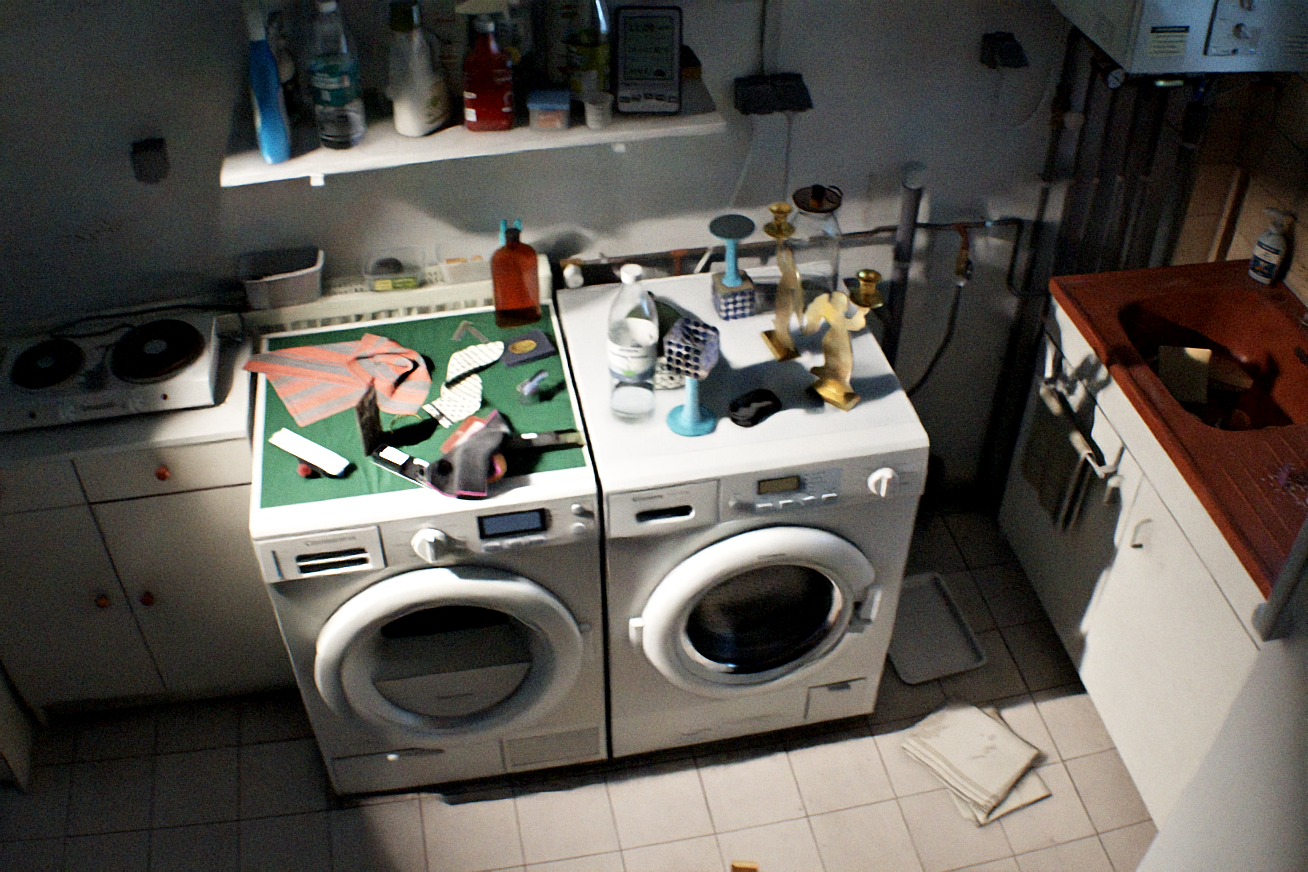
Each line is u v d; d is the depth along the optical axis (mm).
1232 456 2263
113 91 2198
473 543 2186
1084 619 2754
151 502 2341
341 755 2520
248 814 2595
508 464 2207
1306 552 1670
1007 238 2864
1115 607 2602
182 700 2815
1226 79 2674
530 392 2313
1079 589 2765
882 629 2601
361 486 2160
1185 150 2644
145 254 2436
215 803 2611
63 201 2316
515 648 2449
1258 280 2716
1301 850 1793
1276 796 1860
